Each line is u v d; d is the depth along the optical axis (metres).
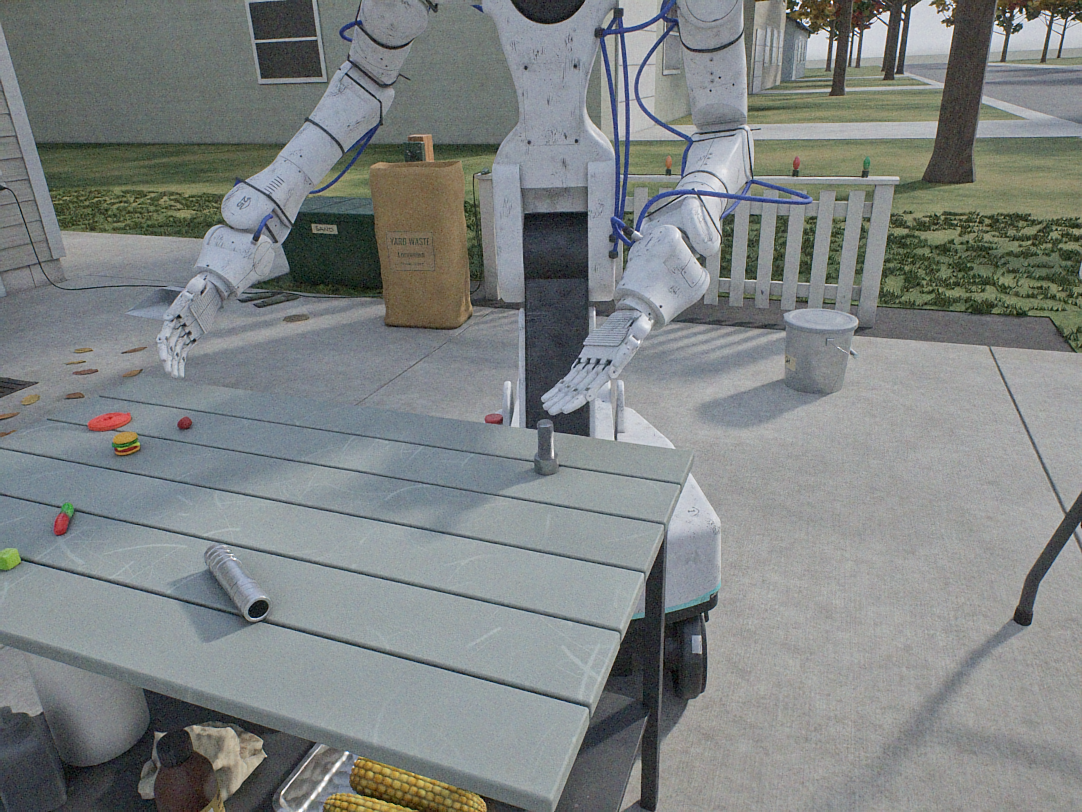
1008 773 1.245
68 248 5.533
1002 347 3.036
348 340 3.397
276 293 4.142
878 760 1.274
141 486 0.943
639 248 1.005
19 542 0.837
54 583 0.766
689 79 1.213
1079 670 1.446
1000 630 1.551
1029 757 1.272
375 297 4.068
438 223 3.315
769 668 1.472
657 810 1.201
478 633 0.674
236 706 0.611
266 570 0.772
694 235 1.012
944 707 1.373
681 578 1.272
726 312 3.630
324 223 4.116
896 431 2.386
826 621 1.590
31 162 4.339
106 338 3.539
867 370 2.861
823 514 1.964
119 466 0.995
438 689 0.615
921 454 2.243
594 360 0.961
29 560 0.808
